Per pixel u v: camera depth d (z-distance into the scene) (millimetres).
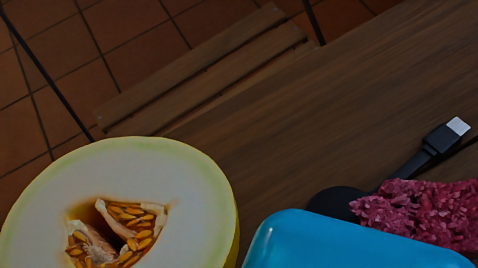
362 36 486
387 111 438
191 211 330
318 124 446
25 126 1565
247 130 458
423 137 418
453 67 447
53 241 340
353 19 1508
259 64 897
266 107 467
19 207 360
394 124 430
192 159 351
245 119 465
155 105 897
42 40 1757
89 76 1618
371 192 396
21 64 1716
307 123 449
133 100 914
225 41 941
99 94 1568
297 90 470
